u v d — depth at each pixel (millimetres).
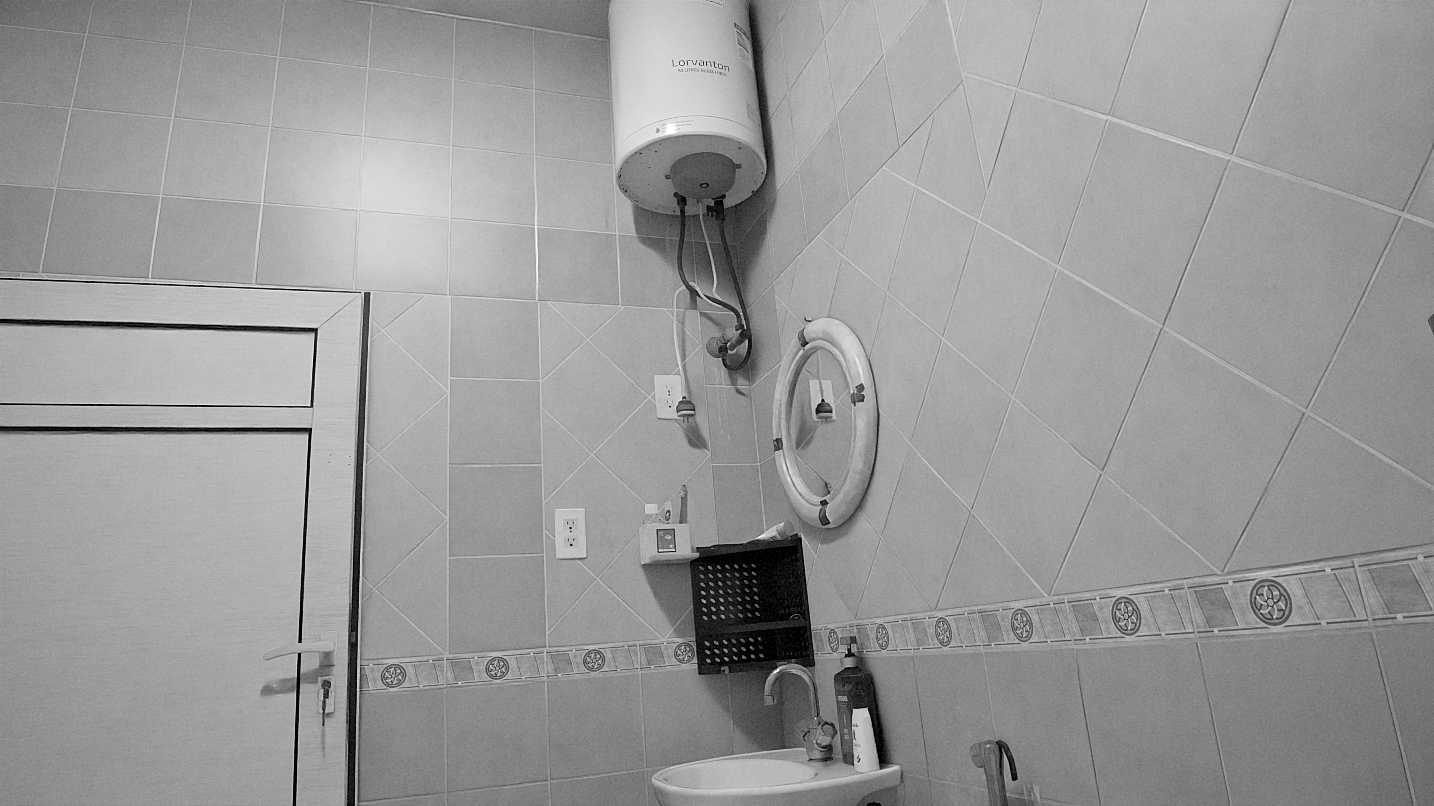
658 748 1836
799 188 1936
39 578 1486
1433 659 691
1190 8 941
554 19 2265
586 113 2264
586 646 1851
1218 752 888
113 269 1740
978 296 1309
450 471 1862
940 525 1390
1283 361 833
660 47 1971
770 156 2100
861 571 1631
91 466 1568
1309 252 808
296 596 1614
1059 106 1144
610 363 2071
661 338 2139
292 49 2028
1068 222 1126
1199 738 912
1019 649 1201
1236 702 870
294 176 1937
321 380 1741
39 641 1457
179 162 1854
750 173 2101
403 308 1934
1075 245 1113
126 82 1864
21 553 1488
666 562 1925
